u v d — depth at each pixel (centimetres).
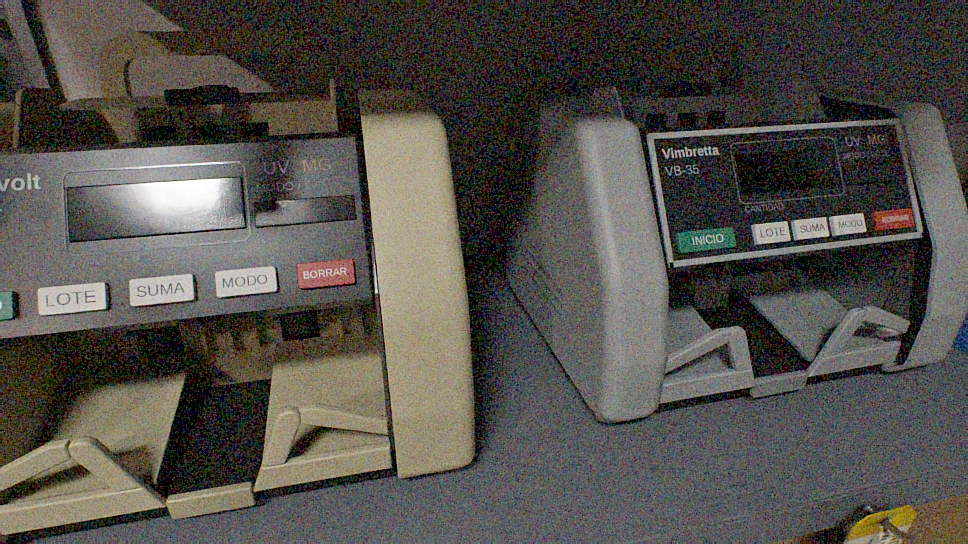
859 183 34.6
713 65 58.6
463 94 53.5
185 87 47.4
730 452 33.0
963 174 74.7
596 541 27.5
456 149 55.7
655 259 30.5
